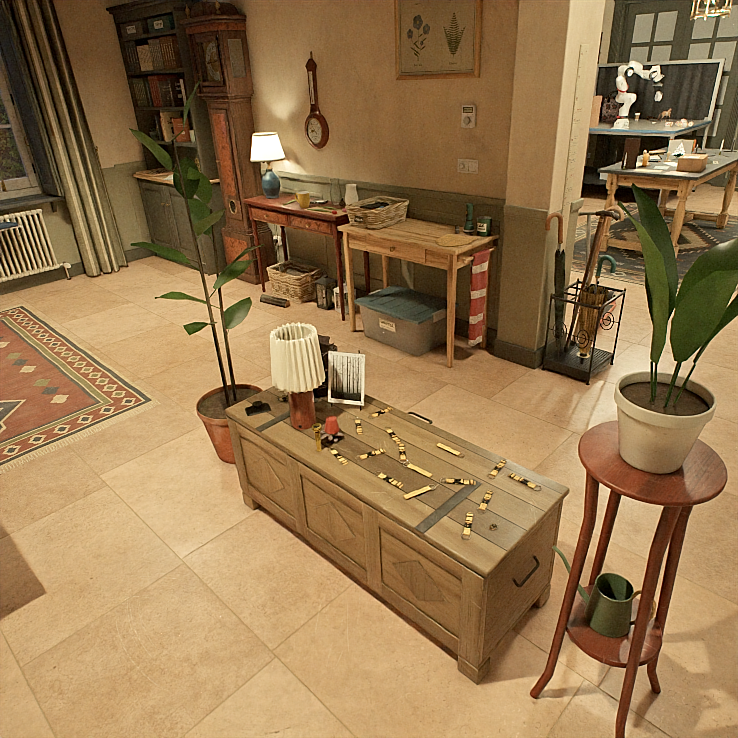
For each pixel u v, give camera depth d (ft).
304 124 14.205
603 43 27.235
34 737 5.478
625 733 5.257
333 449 6.646
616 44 26.789
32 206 17.121
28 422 10.577
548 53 9.090
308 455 6.565
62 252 18.110
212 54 14.730
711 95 23.709
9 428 10.423
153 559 7.437
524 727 5.346
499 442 9.359
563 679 5.741
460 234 11.382
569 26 8.754
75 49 16.695
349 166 13.649
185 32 15.165
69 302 16.332
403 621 6.429
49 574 7.293
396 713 5.518
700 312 3.390
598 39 9.493
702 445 4.321
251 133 15.510
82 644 6.361
